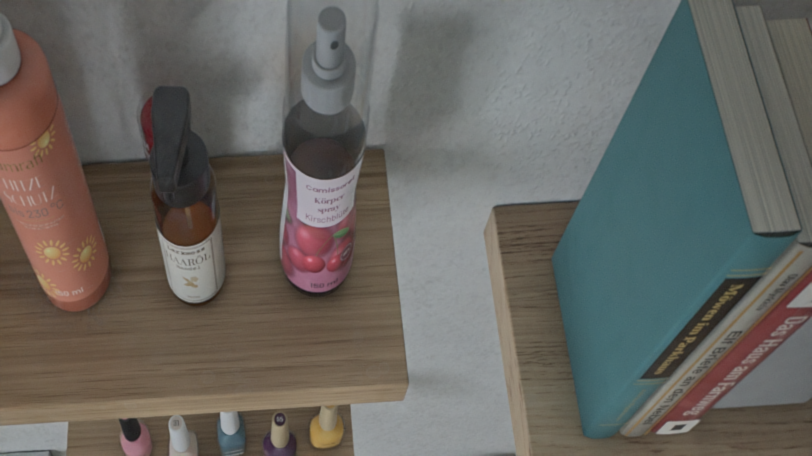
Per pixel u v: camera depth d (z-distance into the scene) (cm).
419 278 62.7
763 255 32.8
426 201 54.5
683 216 36.9
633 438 49.5
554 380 50.8
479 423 88.7
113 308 45.5
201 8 40.1
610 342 45.1
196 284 43.3
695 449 49.2
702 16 35.6
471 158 51.0
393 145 49.5
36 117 33.4
